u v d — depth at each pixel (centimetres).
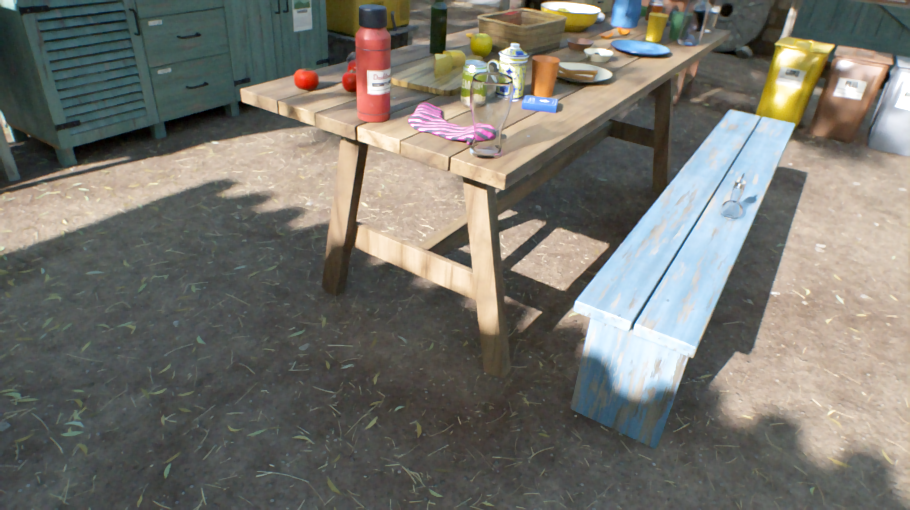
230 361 179.5
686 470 155.9
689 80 438.3
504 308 173.0
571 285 225.3
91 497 139.0
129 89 293.6
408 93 165.8
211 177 283.7
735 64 546.9
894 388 188.1
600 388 162.3
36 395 163.7
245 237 240.0
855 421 174.8
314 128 345.8
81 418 158.1
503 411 169.5
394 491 145.3
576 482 150.8
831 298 229.2
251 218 253.2
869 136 375.0
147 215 250.1
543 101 160.9
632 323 135.2
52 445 150.4
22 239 228.6
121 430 155.6
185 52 310.8
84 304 198.1
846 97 371.0
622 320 135.0
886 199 311.0
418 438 159.5
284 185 281.2
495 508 143.1
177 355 180.4
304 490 144.0
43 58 257.4
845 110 374.4
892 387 188.5
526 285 223.4
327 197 273.4
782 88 388.5
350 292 212.8
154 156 299.5
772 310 219.9
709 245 165.9
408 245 186.6
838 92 372.0
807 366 194.4
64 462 146.5
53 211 247.9
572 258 241.8
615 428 165.4
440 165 131.8
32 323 188.6
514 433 163.0
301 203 267.1
